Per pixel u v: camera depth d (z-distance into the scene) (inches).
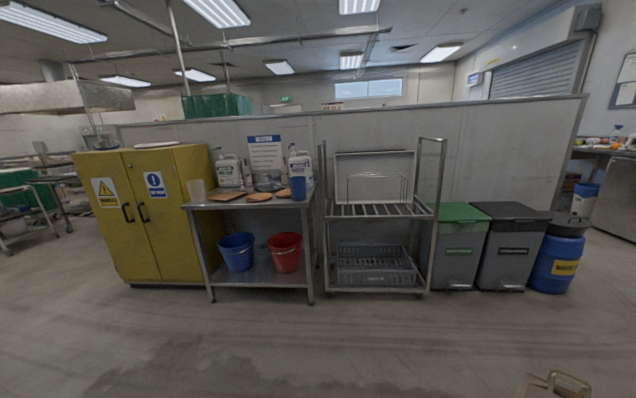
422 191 77.68
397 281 67.68
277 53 206.59
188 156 68.92
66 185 123.58
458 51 233.04
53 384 50.88
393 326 60.38
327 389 46.83
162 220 69.15
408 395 45.00
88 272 93.07
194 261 73.07
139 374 51.94
